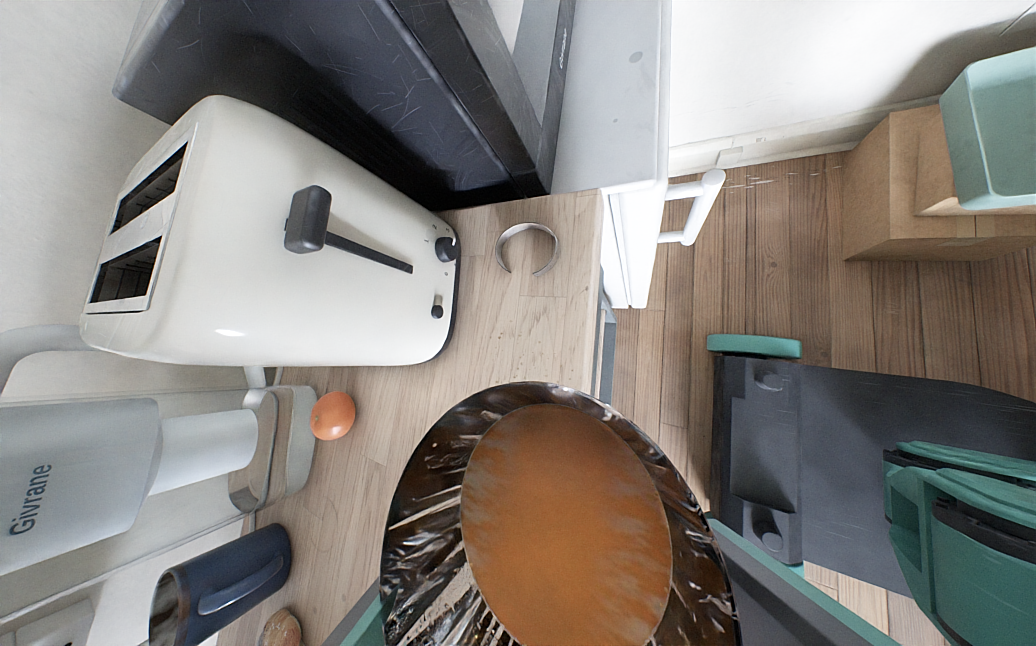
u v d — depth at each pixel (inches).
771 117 30.78
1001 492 11.15
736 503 25.86
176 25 6.53
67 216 11.40
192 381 14.86
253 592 11.67
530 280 9.73
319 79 7.47
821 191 32.70
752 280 34.30
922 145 24.77
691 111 31.25
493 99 7.29
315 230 5.11
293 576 12.89
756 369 26.50
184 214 4.96
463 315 10.84
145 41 7.17
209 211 4.87
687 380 35.67
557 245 9.05
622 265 21.84
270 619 12.17
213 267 4.84
